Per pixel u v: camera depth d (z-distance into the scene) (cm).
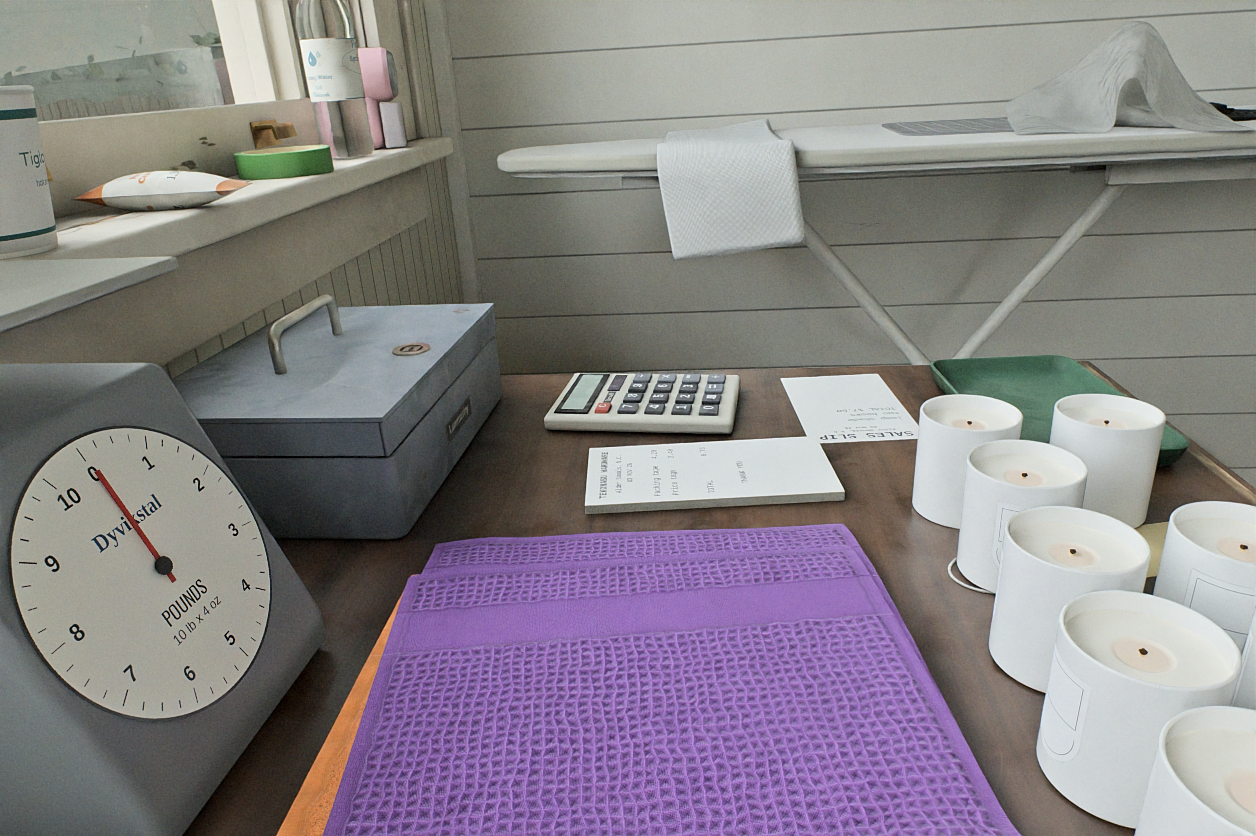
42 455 30.8
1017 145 99.8
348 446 49.5
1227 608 34.9
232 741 34.7
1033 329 152.5
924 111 139.4
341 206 99.8
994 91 137.4
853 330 155.1
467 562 47.2
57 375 36.3
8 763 29.7
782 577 43.8
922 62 136.5
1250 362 151.9
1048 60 135.1
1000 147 99.9
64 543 30.4
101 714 29.7
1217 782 25.0
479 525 53.2
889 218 146.7
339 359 59.1
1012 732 34.8
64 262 36.4
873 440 61.7
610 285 155.2
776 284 152.8
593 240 152.1
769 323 155.8
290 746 36.3
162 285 66.5
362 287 109.6
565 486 57.6
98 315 59.4
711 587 43.3
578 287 155.8
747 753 32.8
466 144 147.1
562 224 151.4
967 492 43.6
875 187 144.8
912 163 101.8
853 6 134.1
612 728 34.4
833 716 34.4
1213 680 29.0
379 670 38.6
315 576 48.7
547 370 162.8
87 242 52.6
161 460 35.7
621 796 31.2
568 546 49.0
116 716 30.2
